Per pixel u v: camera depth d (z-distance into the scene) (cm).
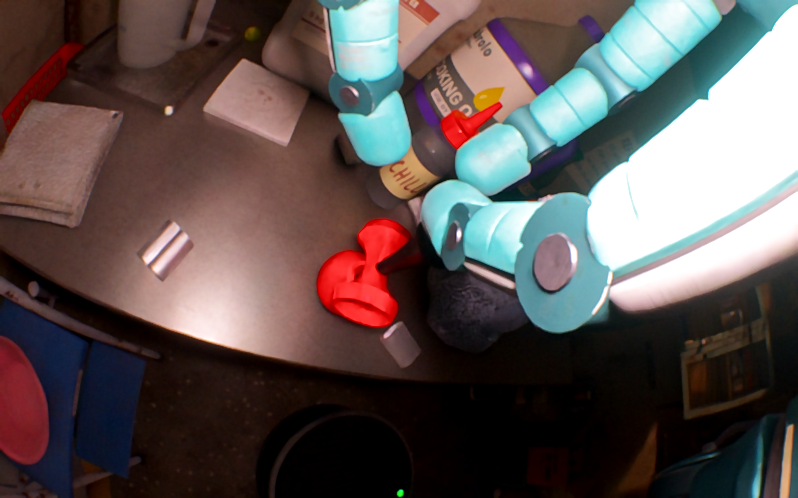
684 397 81.5
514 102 27.4
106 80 13.5
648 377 118.4
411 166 28.8
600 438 127.5
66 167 10.5
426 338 33.5
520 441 165.7
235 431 74.9
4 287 10.1
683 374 86.5
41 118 7.9
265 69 28.2
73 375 23.0
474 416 149.9
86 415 31.6
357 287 18.9
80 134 11.4
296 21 23.5
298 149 29.5
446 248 7.1
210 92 23.4
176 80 20.4
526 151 8.4
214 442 68.7
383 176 31.6
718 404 64.3
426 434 124.8
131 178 16.6
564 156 29.0
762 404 48.9
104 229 14.4
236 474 68.6
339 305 21.0
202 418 69.3
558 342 60.3
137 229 16.5
